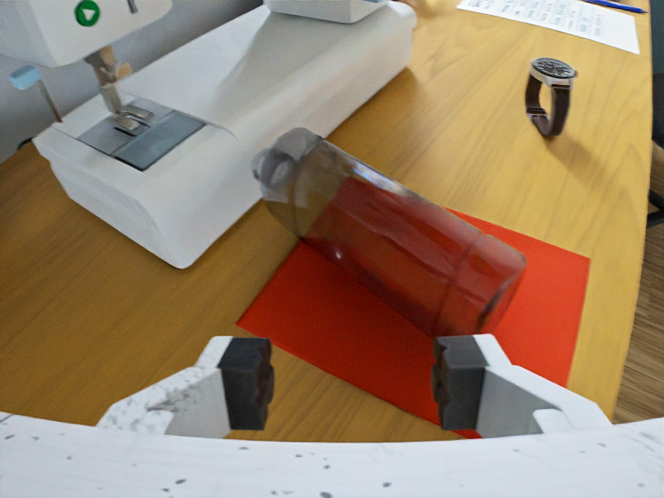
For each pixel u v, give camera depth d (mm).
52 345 255
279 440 213
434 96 430
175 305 273
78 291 285
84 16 175
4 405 226
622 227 297
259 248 302
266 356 100
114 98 269
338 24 388
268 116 295
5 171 397
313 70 328
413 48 514
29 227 334
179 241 264
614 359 228
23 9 156
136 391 233
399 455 52
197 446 54
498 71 467
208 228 284
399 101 426
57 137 287
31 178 383
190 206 262
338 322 257
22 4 154
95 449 51
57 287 288
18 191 371
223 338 102
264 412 95
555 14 607
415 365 236
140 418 70
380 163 359
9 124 438
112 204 270
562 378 223
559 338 239
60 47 175
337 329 254
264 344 99
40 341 257
